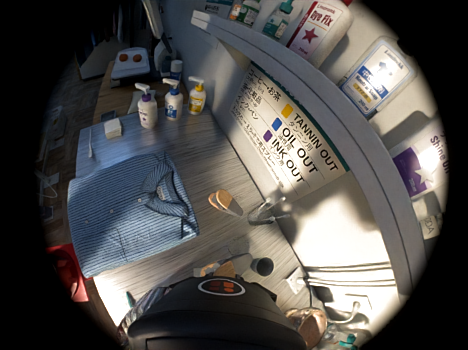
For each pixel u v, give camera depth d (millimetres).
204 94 486
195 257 319
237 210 410
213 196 413
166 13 808
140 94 534
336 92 92
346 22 81
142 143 404
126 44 1255
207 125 553
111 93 539
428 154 61
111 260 198
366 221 217
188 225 344
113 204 271
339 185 261
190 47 598
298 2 151
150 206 313
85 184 238
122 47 1252
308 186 331
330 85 93
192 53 600
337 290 302
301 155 323
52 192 581
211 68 505
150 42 867
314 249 362
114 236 238
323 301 361
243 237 396
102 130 351
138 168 346
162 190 359
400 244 67
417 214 119
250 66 344
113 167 301
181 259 302
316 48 126
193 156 461
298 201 374
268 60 132
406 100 103
